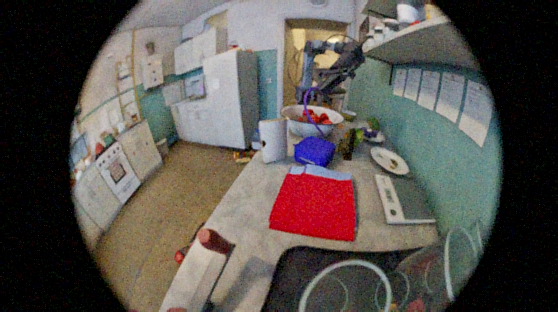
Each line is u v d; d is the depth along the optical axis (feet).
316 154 1.155
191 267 0.481
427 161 0.913
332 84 1.114
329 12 3.098
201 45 4.251
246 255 0.614
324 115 1.781
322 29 5.084
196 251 0.573
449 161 0.570
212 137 6.547
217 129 5.932
